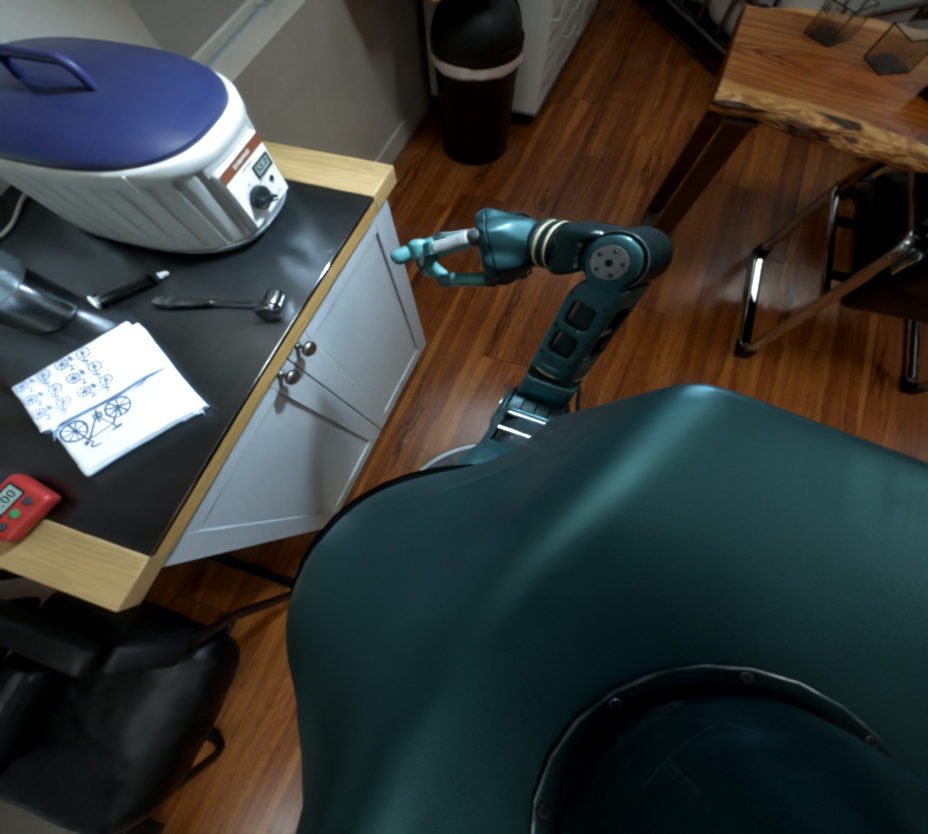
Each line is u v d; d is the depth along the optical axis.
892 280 0.984
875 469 0.086
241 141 0.475
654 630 0.079
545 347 0.479
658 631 0.079
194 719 0.830
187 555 0.575
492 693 0.076
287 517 0.886
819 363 1.477
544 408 0.516
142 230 0.532
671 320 1.542
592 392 1.467
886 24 0.927
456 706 0.076
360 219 0.613
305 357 0.666
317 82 1.187
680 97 1.883
